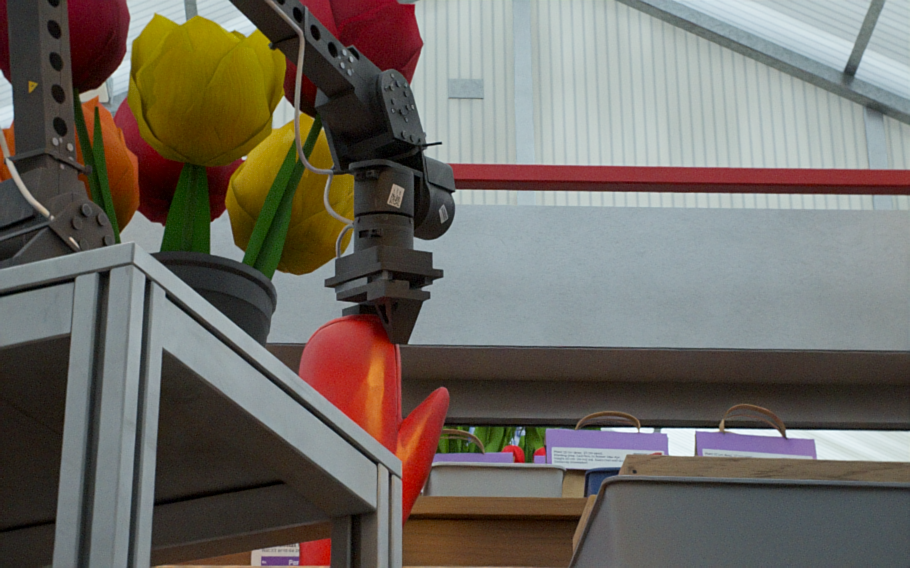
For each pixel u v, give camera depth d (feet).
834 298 14.117
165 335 4.311
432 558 7.643
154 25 8.921
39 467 5.179
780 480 6.335
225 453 5.115
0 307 4.324
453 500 7.706
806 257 14.241
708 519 6.280
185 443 5.057
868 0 15.191
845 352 13.963
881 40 15.494
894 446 22.822
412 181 6.715
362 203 6.656
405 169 6.682
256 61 8.909
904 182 13.487
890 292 14.157
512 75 15.995
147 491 4.119
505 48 16.096
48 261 4.315
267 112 8.967
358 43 9.331
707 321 13.996
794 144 15.850
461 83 15.922
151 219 10.346
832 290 14.142
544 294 14.024
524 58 16.017
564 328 13.922
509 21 16.204
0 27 9.123
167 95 8.835
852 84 15.929
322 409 4.924
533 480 7.961
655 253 14.199
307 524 5.198
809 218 14.373
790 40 15.972
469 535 7.688
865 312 14.083
